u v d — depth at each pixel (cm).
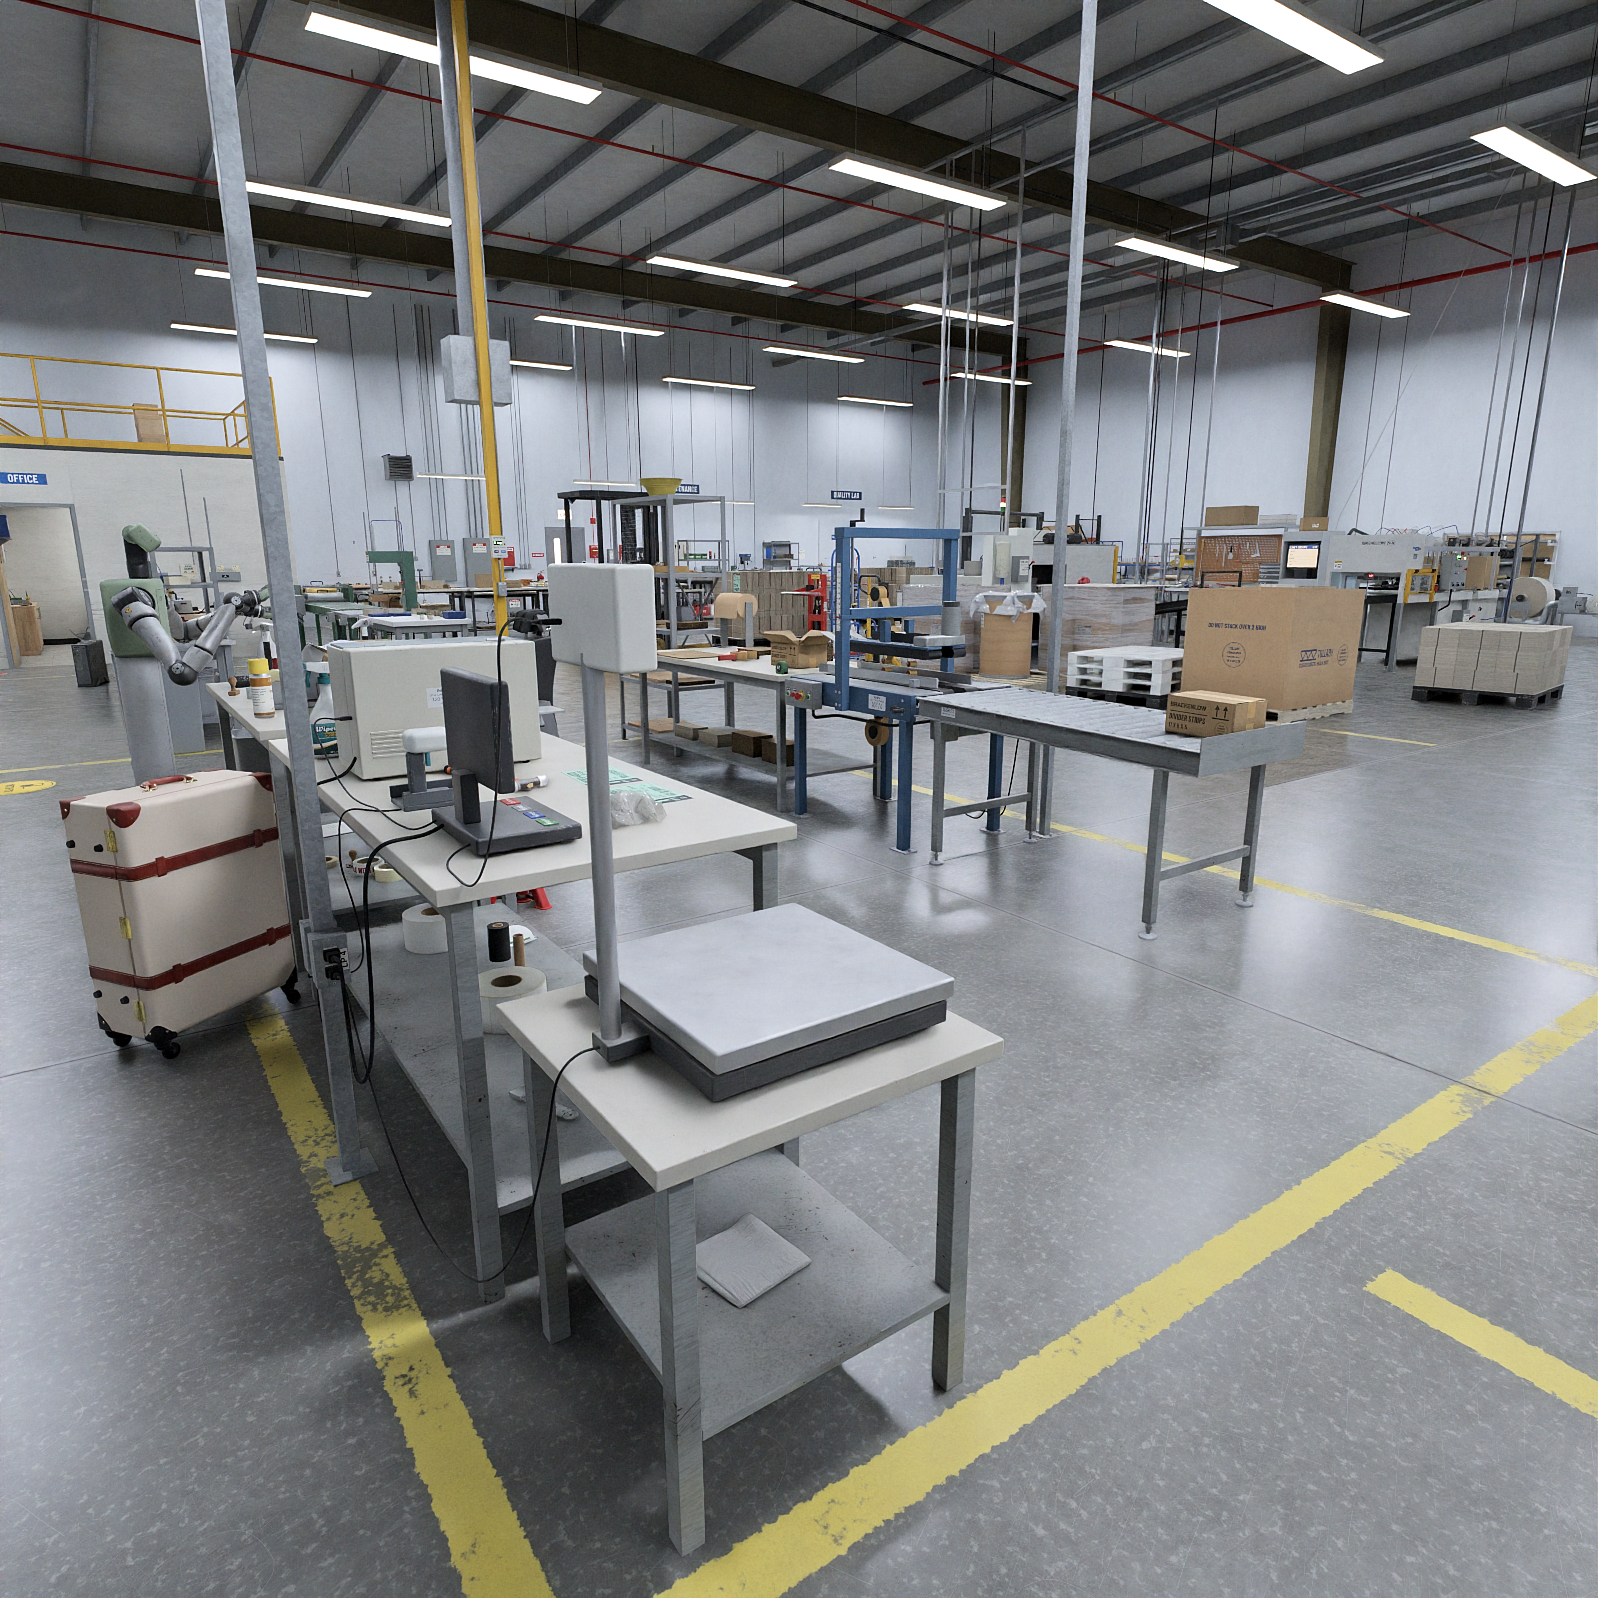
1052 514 2741.2
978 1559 146.5
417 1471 160.8
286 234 1722.4
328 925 225.4
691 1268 137.4
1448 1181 234.7
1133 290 2291.7
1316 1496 156.1
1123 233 1902.7
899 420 2920.2
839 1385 177.3
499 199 1714.4
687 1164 129.8
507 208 1745.5
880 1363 182.1
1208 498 2363.4
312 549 2113.2
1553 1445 165.0
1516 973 351.4
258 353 197.4
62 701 1030.4
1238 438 2283.9
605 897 147.7
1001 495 2797.4
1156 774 369.8
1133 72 1122.7
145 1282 202.9
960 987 341.0
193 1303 197.2
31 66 1247.6
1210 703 374.1
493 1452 164.2
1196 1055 294.2
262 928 315.9
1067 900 427.0
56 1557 147.1
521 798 220.2
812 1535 150.1
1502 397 1860.9
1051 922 401.4
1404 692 1074.3
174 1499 156.1
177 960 290.3
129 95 1326.3
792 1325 164.0
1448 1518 152.5
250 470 1455.1
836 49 1210.5
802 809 566.3
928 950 373.1
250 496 1461.2
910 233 1899.7
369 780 257.2
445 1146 249.6
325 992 227.8
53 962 364.0
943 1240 170.7
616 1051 152.1
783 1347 159.4
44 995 336.5
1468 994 334.6
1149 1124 258.5
